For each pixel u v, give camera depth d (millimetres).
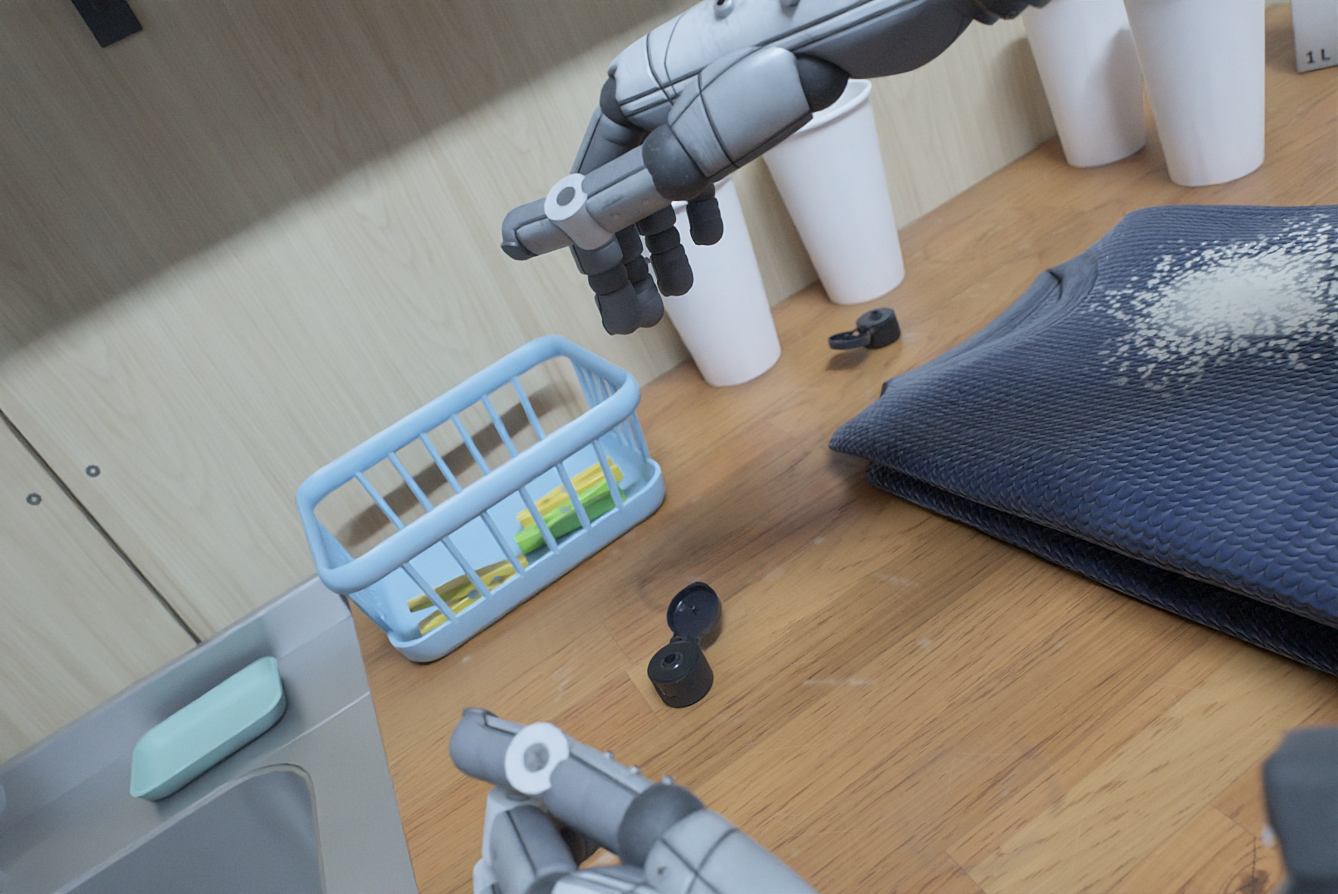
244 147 571
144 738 624
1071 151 734
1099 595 383
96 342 571
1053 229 667
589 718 446
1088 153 722
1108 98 690
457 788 442
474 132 622
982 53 761
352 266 618
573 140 650
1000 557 424
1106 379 432
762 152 274
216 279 587
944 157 778
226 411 615
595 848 279
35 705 623
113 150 543
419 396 663
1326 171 582
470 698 495
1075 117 709
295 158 584
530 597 546
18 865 587
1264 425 345
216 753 584
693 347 661
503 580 561
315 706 602
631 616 497
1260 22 572
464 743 235
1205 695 328
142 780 593
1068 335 489
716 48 263
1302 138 630
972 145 785
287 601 657
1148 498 347
